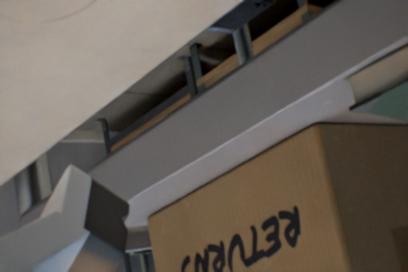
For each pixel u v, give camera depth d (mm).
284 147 657
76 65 505
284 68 486
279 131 630
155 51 519
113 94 573
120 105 3068
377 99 522
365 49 440
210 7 478
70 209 137
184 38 512
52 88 531
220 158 661
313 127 632
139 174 598
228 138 524
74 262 140
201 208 741
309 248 635
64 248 128
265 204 674
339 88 562
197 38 2648
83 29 458
